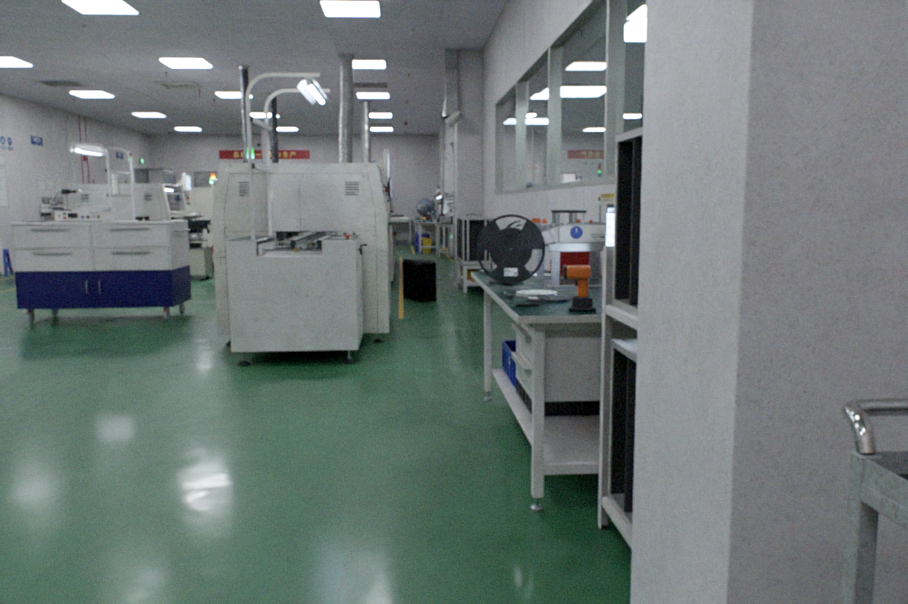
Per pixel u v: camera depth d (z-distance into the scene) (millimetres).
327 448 3560
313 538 2596
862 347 1312
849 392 1321
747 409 1312
